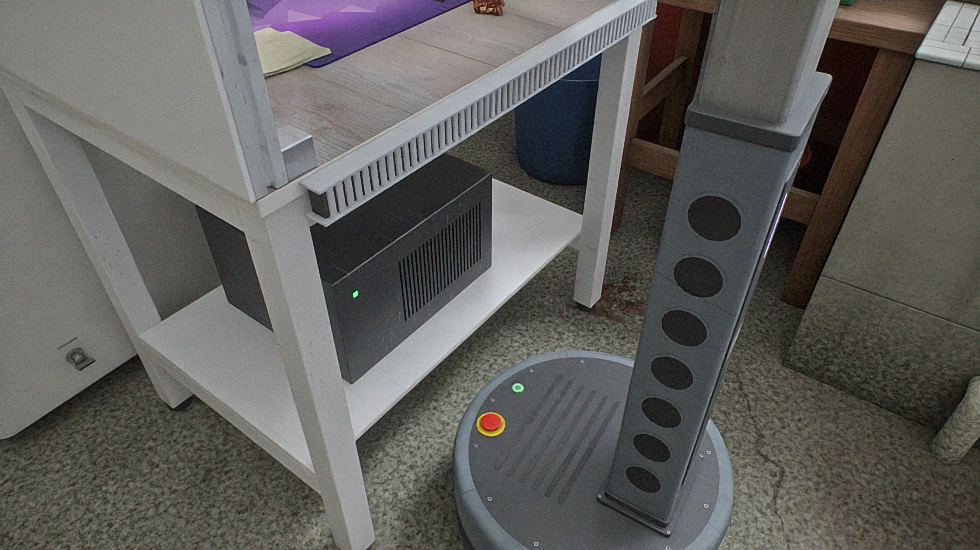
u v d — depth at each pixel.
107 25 0.627
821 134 1.806
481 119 0.843
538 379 1.185
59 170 1.019
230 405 1.123
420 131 0.755
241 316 1.284
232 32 0.564
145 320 1.246
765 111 0.572
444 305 1.303
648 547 0.953
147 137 0.707
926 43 1.059
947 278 1.196
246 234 0.722
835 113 1.825
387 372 1.178
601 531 0.970
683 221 0.662
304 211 0.715
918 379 1.333
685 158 0.623
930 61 1.039
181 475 1.293
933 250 1.184
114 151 0.829
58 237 1.226
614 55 1.220
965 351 1.249
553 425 1.110
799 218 1.539
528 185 2.060
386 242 1.086
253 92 0.594
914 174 1.135
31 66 0.801
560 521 0.982
